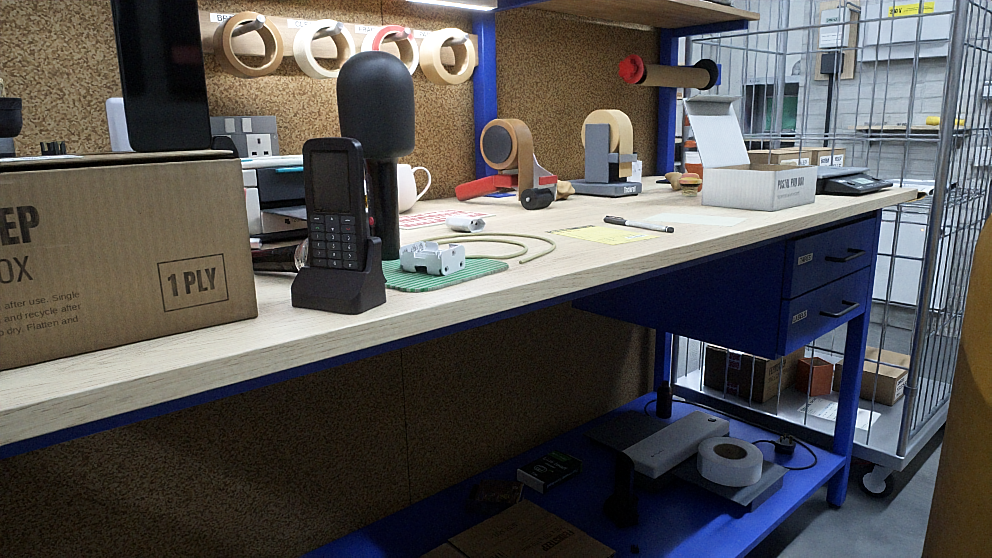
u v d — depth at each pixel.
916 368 1.645
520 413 1.813
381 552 1.373
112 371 0.450
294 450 1.358
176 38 0.540
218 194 0.533
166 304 0.520
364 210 0.586
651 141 2.008
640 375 2.185
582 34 1.726
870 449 1.767
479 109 1.491
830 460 1.698
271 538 1.355
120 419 0.505
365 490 1.499
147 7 0.522
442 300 0.619
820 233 1.340
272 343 0.505
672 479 1.614
